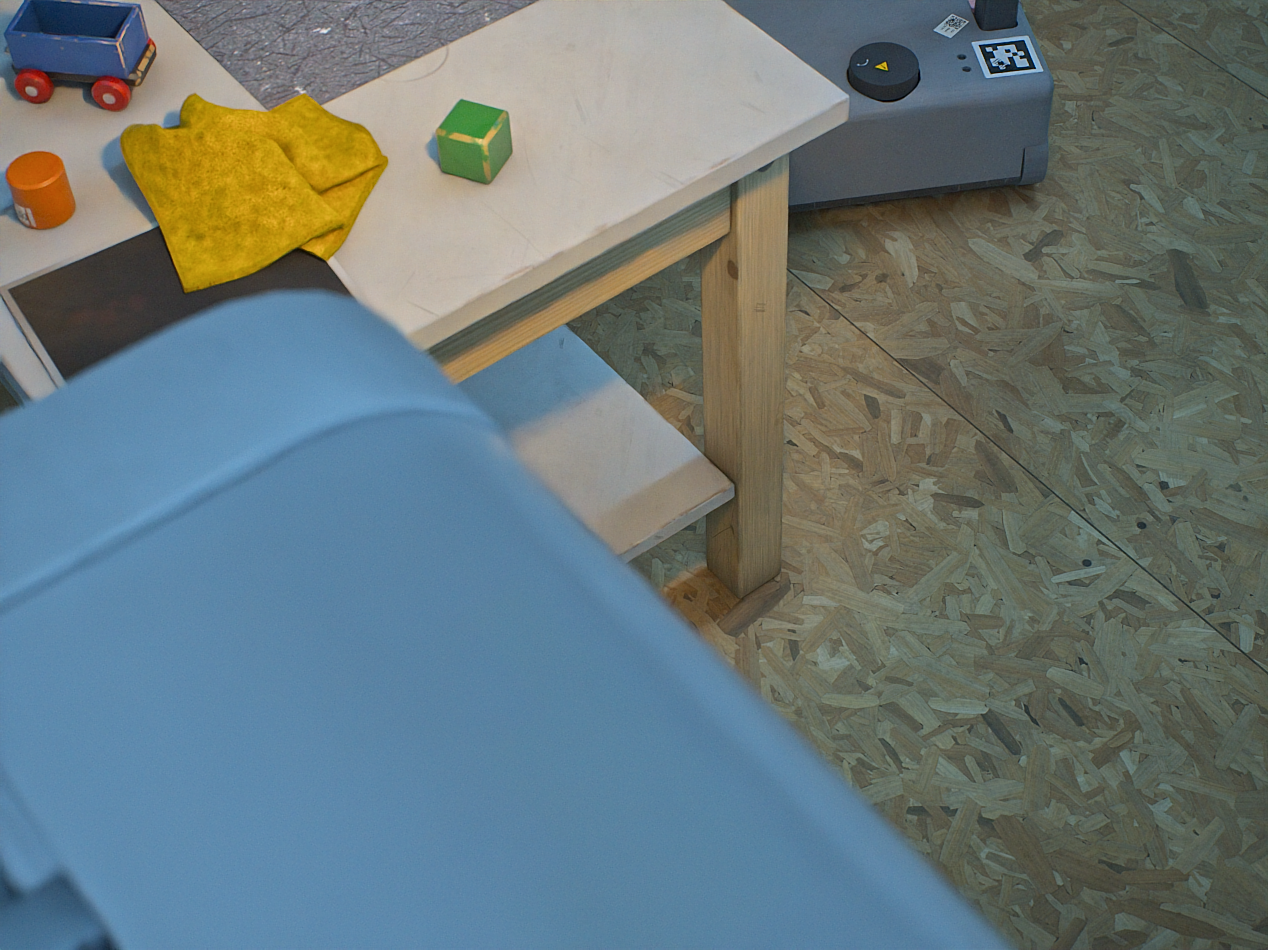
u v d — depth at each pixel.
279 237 1.428
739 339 1.692
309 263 1.437
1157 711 1.849
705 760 0.548
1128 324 2.156
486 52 1.584
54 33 1.580
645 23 1.600
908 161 2.210
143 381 0.629
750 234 1.616
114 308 1.416
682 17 1.604
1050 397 2.095
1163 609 1.921
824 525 1.999
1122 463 2.036
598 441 1.864
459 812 0.533
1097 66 2.426
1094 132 2.351
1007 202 2.282
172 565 0.588
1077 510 2.000
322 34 1.604
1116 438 2.057
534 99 1.547
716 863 0.522
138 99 1.564
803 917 0.513
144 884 0.522
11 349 1.398
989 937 0.539
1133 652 1.891
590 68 1.568
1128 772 1.810
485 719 0.551
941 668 1.887
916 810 1.793
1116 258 2.220
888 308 2.184
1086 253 2.226
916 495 2.019
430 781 0.539
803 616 1.931
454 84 1.561
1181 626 1.908
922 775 1.815
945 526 1.993
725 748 0.555
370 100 1.553
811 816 0.544
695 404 2.106
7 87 1.579
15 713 0.557
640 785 0.537
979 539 1.981
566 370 1.921
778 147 1.521
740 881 0.519
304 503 0.601
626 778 0.539
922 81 2.168
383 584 0.581
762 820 0.536
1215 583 1.938
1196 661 1.882
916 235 2.253
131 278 1.434
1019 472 2.033
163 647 0.570
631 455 1.852
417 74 1.570
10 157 1.526
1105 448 2.049
